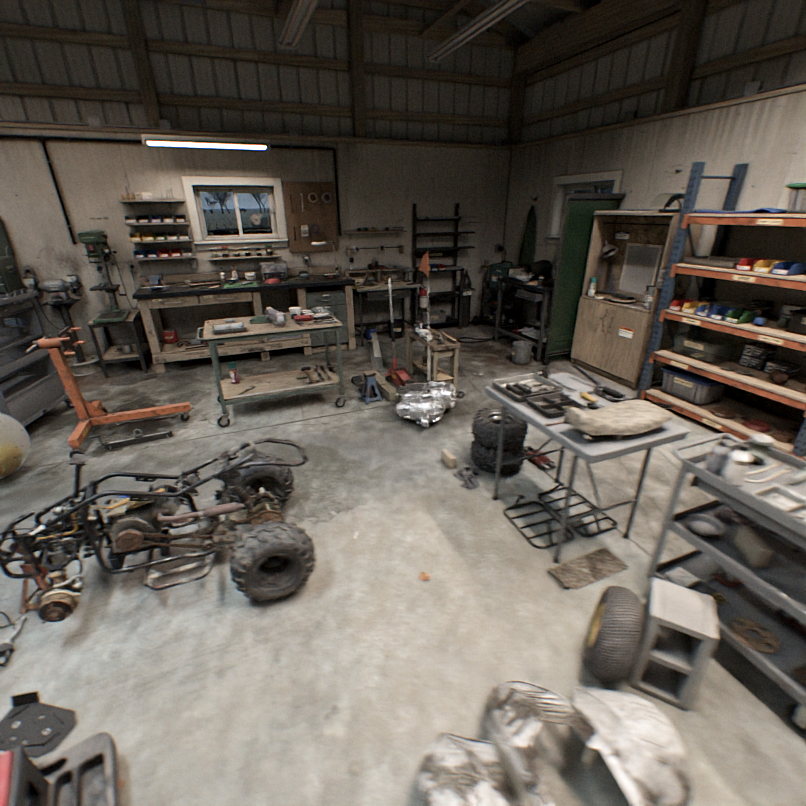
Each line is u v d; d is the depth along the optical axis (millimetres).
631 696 1483
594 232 4496
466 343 5891
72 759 1339
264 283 5054
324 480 2946
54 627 1923
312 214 5430
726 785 1380
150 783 1397
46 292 4748
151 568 2235
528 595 2061
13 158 4243
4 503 2742
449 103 5732
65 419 3841
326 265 5760
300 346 5332
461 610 1987
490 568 2217
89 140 4377
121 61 4399
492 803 1175
